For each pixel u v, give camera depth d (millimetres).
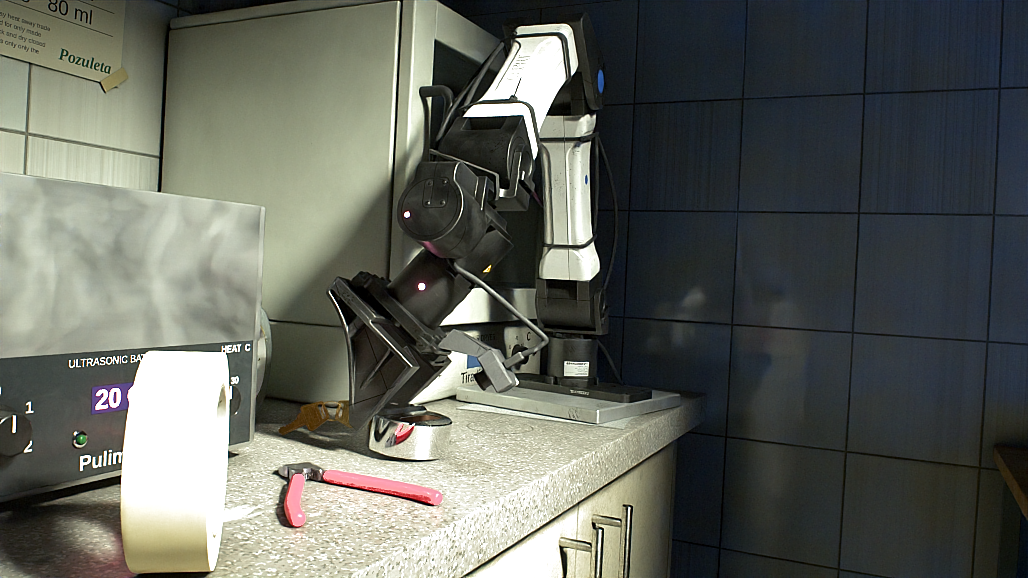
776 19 1416
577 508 842
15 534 456
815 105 1387
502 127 725
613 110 1545
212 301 617
